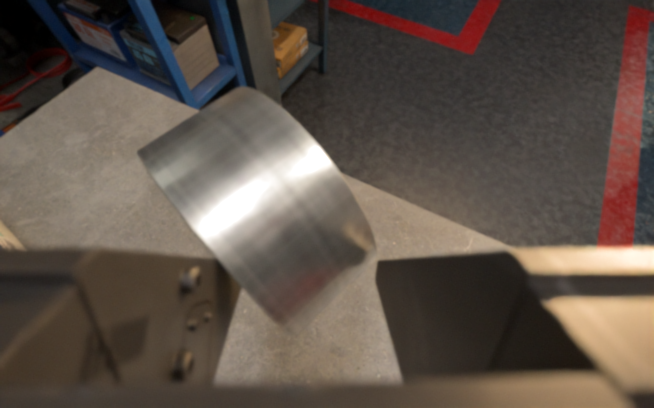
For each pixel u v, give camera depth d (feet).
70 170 1.551
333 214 0.356
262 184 0.331
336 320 1.224
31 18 5.868
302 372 1.134
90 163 1.573
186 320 0.235
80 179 1.525
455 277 0.198
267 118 0.360
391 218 1.449
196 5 3.532
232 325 1.208
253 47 3.733
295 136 0.352
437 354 0.225
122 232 1.392
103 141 1.644
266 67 4.151
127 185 1.513
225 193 0.322
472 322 0.177
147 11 2.487
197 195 0.319
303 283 0.357
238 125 0.358
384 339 1.193
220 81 3.595
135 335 0.166
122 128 1.691
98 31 3.389
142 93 1.826
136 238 1.379
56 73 5.061
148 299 0.179
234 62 3.652
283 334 1.195
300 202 0.340
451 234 1.414
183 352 0.220
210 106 0.411
